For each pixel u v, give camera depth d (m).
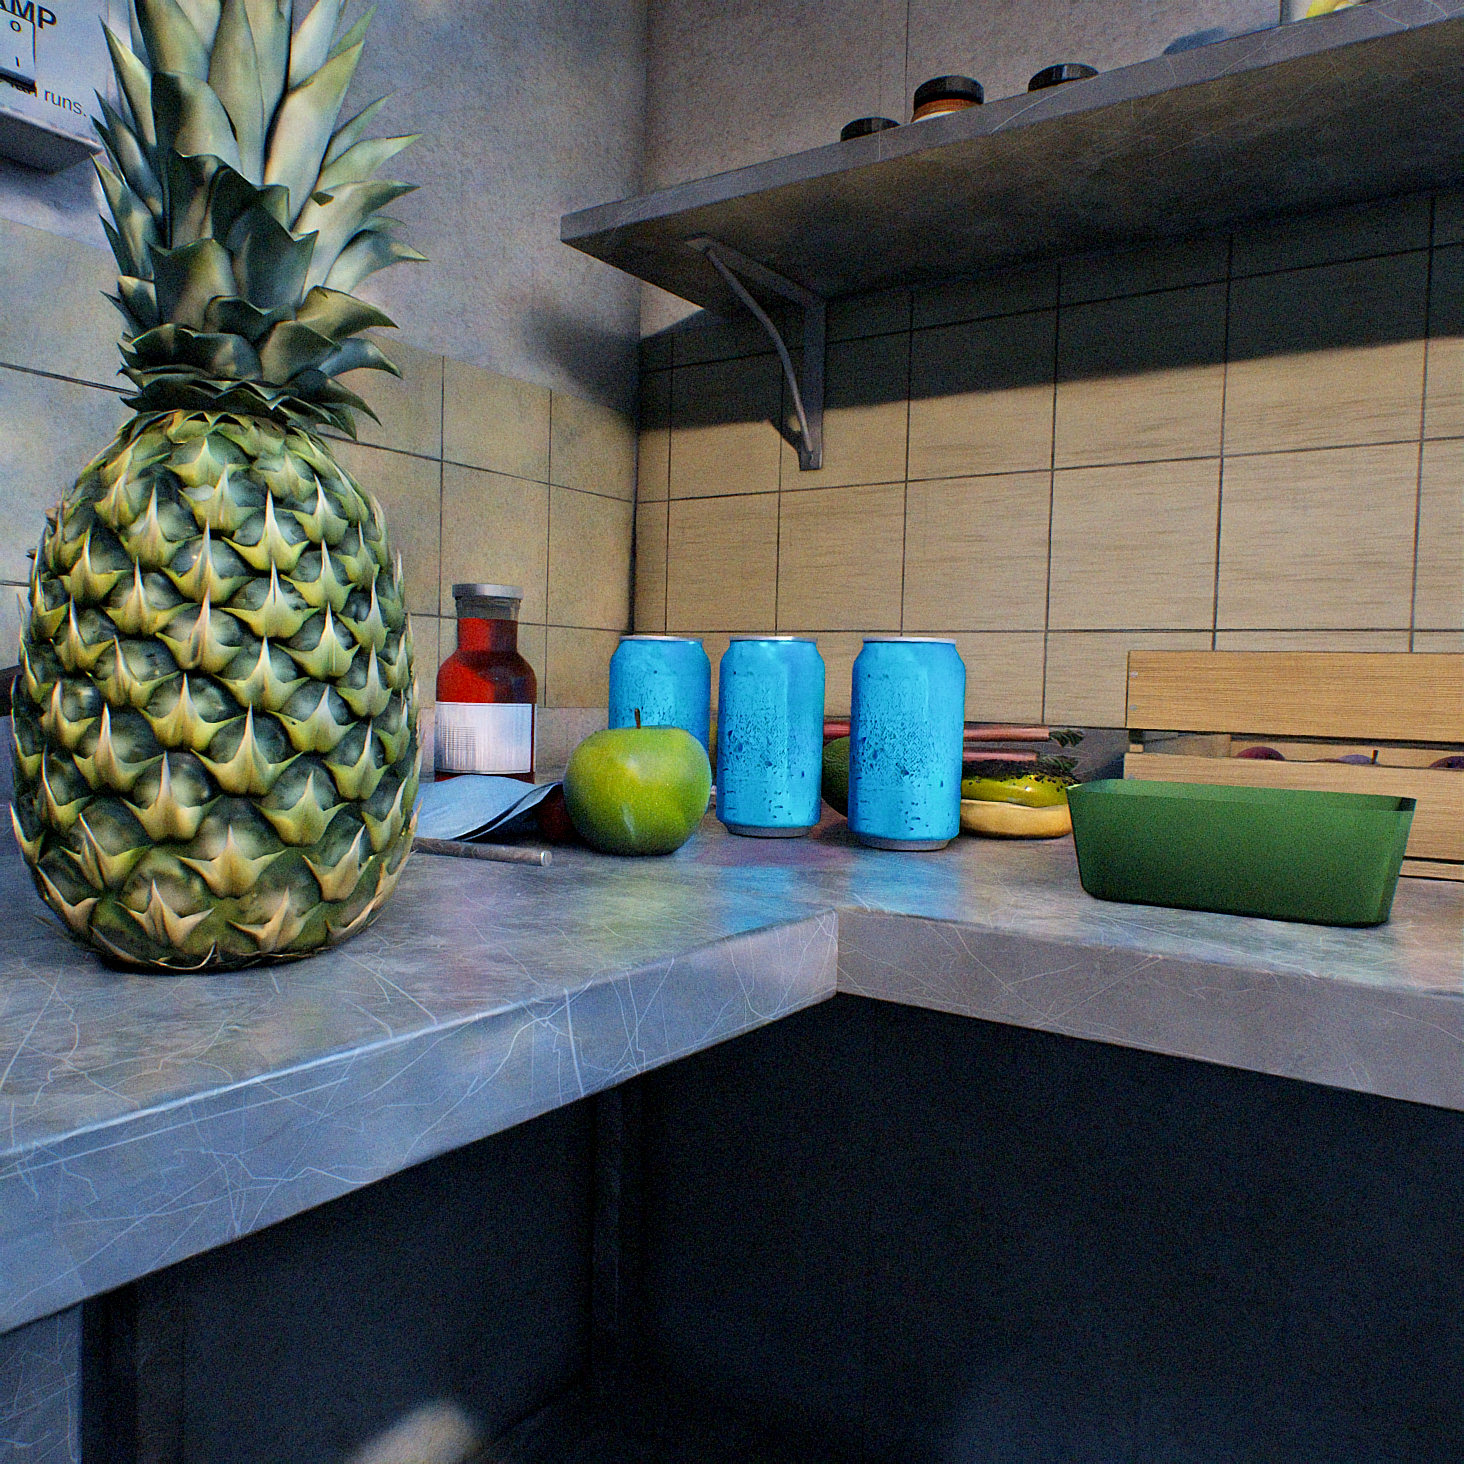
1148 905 0.535
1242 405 1.027
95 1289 0.252
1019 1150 1.156
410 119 1.111
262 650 0.351
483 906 0.492
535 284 1.254
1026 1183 1.152
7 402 0.834
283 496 0.368
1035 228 1.044
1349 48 0.742
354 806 0.379
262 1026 0.319
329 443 1.052
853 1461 1.264
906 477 1.206
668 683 0.754
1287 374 1.006
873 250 1.107
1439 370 0.944
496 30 1.194
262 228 0.360
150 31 0.362
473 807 0.724
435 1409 1.210
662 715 0.755
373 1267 1.137
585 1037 0.379
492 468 1.212
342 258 0.404
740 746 0.726
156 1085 0.272
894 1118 1.231
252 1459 1.037
